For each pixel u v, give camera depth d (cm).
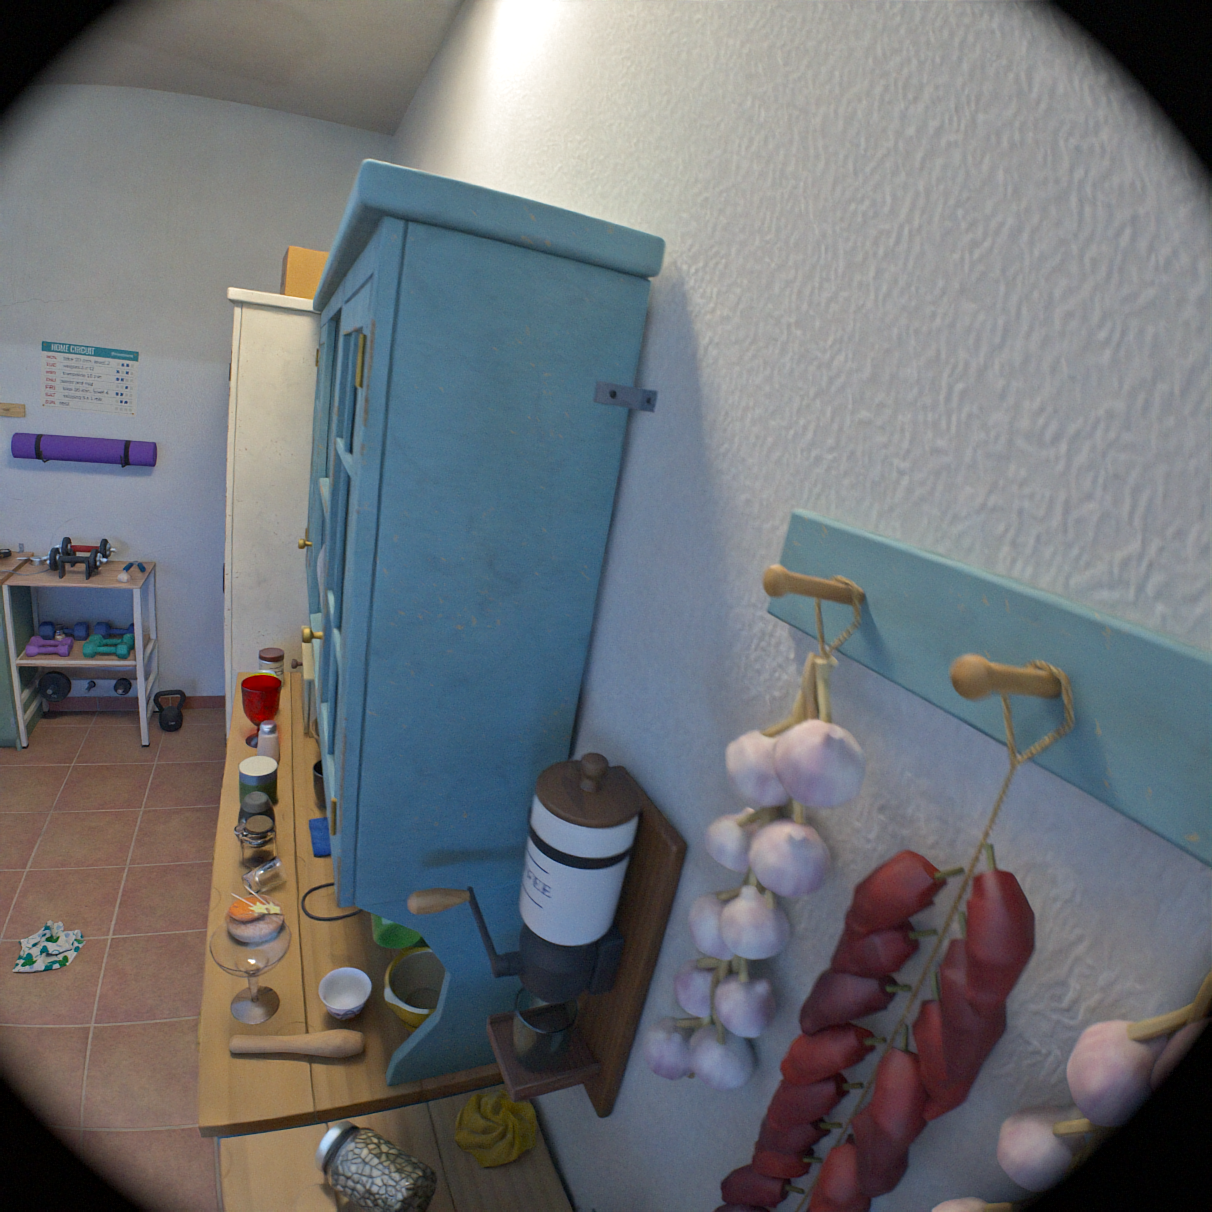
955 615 34.4
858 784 37.7
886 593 38.7
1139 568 27.6
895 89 39.6
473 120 145.8
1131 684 26.1
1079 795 29.6
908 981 37.7
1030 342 32.4
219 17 179.6
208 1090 82.4
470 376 62.3
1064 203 30.1
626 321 66.6
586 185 85.2
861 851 41.9
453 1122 86.2
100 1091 145.3
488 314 61.0
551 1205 77.0
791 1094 39.8
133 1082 151.3
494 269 59.9
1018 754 32.7
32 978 170.6
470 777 77.2
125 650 284.9
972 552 35.6
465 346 61.2
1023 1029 30.7
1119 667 26.6
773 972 48.7
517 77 116.0
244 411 182.1
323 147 278.0
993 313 34.3
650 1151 63.1
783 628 49.5
